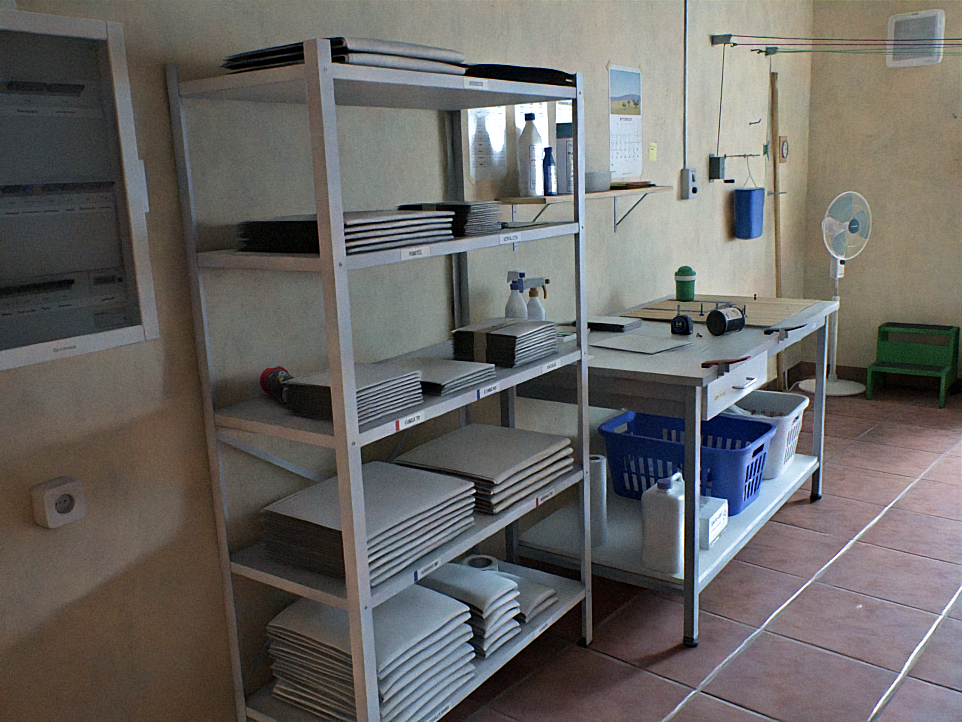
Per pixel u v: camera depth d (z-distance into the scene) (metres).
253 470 2.176
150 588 1.964
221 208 2.029
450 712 2.436
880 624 2.795
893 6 5.276
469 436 2.610
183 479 2.010
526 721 2.382
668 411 2.654
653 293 4.001
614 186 3.316
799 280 5.869
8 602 1.705
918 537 3.414
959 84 5.125
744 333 3.082
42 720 1.783
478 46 2.771
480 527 2.216
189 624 2.059
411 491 2.130
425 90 1.976
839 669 2.560
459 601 2.344
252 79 1.728
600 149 3.476
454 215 2.120
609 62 3.470
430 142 2.620
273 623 2.144
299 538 2.012
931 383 5.519
